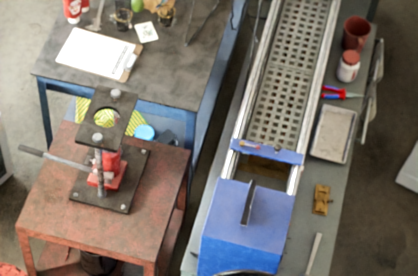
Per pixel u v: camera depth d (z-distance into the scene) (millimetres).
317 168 3597
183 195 3927
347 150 3620
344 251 4062
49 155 3428
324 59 3651
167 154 3605
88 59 3653
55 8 4939
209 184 3547
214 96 4311
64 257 3891
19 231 3437
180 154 3606
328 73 3891
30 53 4744
